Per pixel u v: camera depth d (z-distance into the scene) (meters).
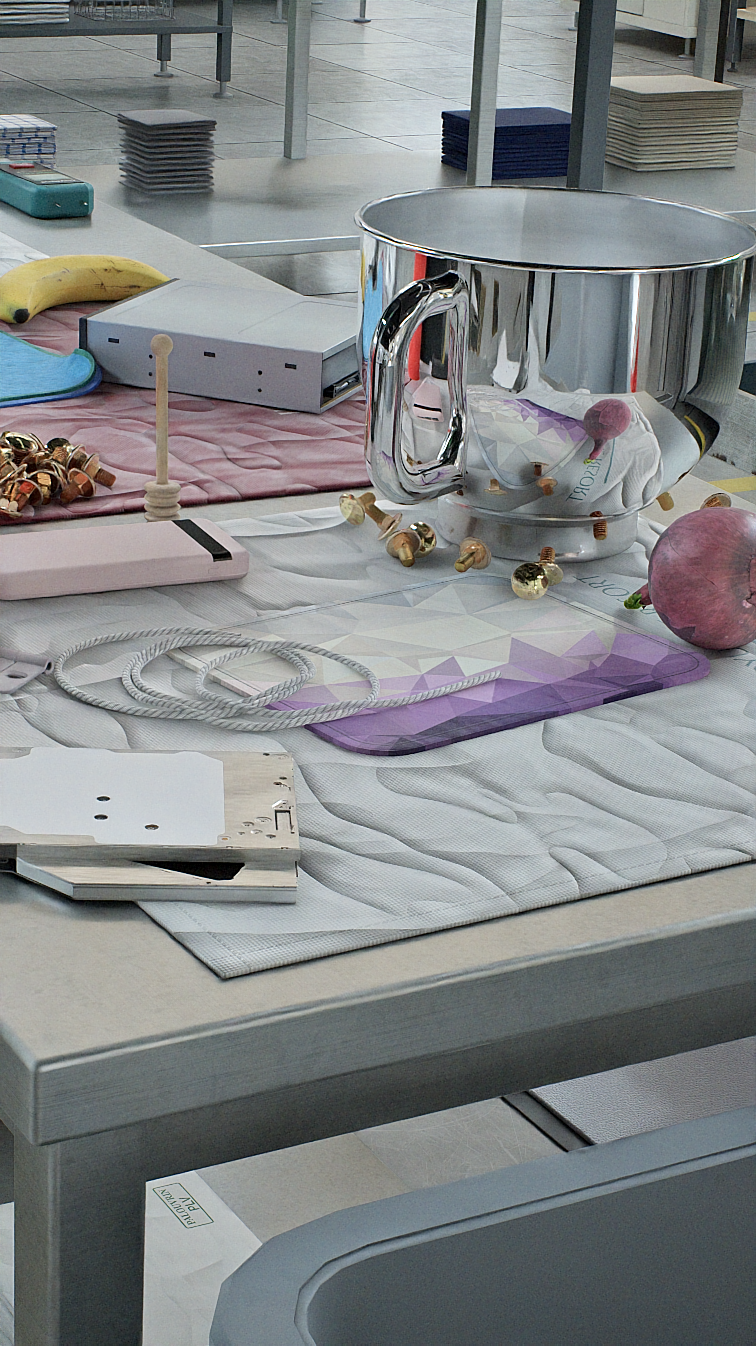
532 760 1.239
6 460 1.555
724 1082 2.731
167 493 1.518
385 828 1.159
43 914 1.069
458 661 1.348
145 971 1.027
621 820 1.178
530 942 1.066
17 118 5.752
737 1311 1.060
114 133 7.862
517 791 1.204
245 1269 0.948
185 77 8.941
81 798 1.138
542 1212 0.997
